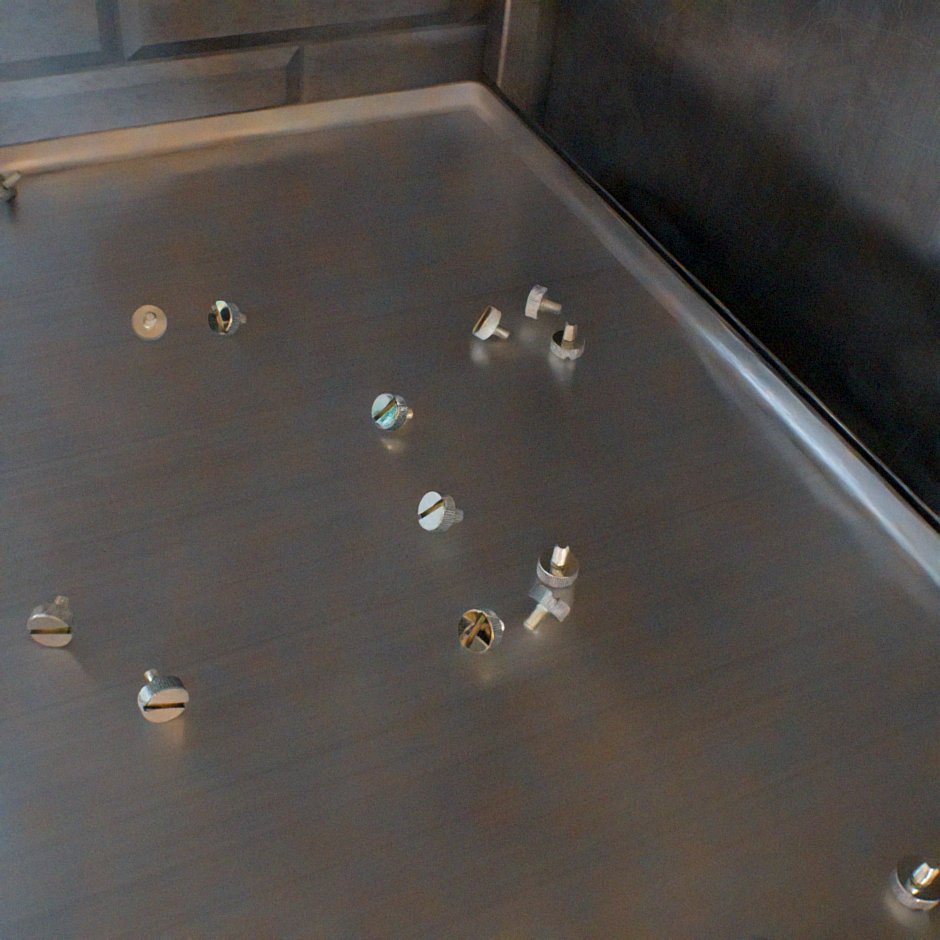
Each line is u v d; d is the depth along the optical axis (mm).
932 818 379
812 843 369
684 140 677
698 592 445
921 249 531
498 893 349
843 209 571
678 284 578
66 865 344
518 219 636
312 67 726
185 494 462
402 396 517
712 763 388
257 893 343
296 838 357
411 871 352
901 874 356
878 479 478
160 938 330
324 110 692
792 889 356
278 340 540
